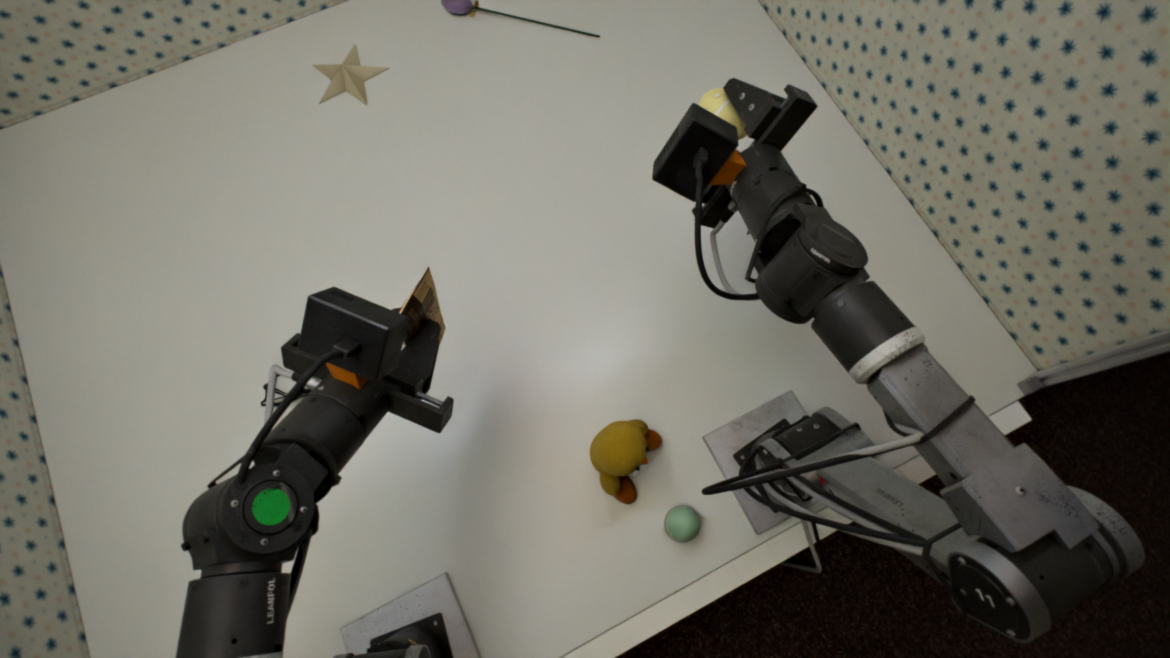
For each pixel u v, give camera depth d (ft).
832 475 1.963
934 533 1.606
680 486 2.621
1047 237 2.428
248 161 3.121
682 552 2.539
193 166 3.112
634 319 2.855
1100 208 2.183
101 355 2.806
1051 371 2.625
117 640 2.444
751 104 1.822
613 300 2.884
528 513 2.588
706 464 2.649
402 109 3.217
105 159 3.125
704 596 2.496
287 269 2.936
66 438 2.690
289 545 1.287
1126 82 1.932
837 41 3.009
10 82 3.006
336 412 1.485
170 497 2.612
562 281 2.915
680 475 2.635
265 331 2.840
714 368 2.781
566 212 3.028
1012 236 2.576
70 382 2.768
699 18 3.398
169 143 3.154
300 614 2.470
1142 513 4.951
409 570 2.520
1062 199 2.299
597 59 3.314
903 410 1.390
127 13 2.975
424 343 1.783
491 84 3.265
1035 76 2.186
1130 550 1.235
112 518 2.586
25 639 2.215
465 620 2.439
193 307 2.877
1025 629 1.225
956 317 2.855
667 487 2.620
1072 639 4.670
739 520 2.578
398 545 2.550
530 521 2.578
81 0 2.837
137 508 2.599
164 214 3.028
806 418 2.313
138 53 3.165
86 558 2.538
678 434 2.689
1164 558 4.847
